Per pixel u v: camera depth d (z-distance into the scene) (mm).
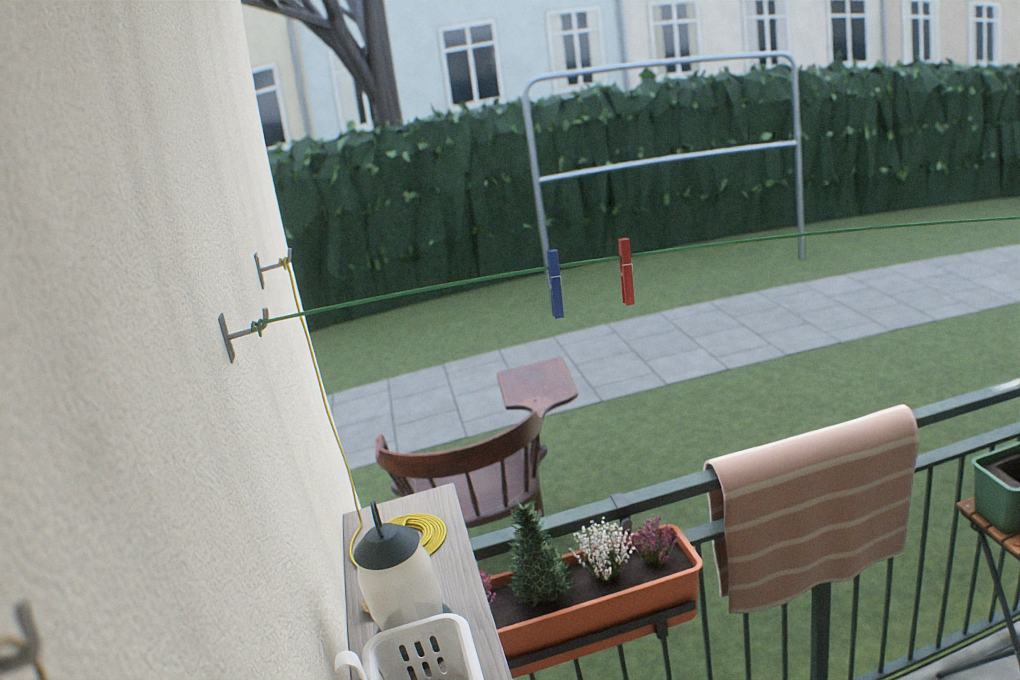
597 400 4504
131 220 453
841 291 5845
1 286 260
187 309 571
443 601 1022
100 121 401
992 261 6373
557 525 1663
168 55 580
